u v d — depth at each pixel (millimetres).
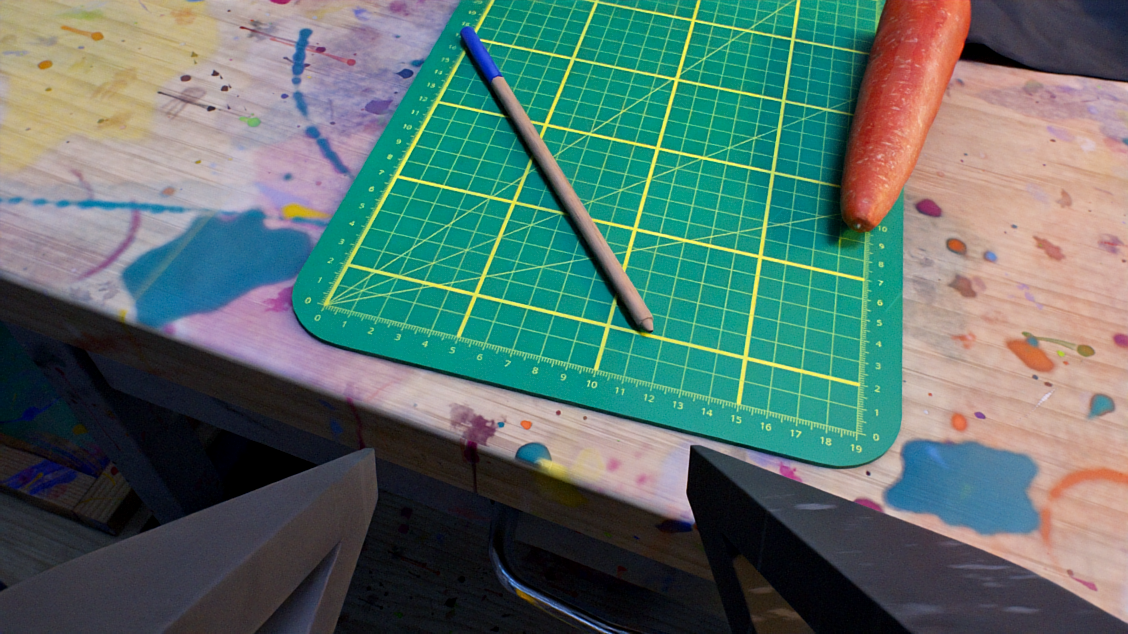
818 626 94
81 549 893
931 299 326
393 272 315
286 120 367
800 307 316
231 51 394
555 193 346
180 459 588
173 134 357
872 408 291
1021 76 417
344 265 316
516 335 301
